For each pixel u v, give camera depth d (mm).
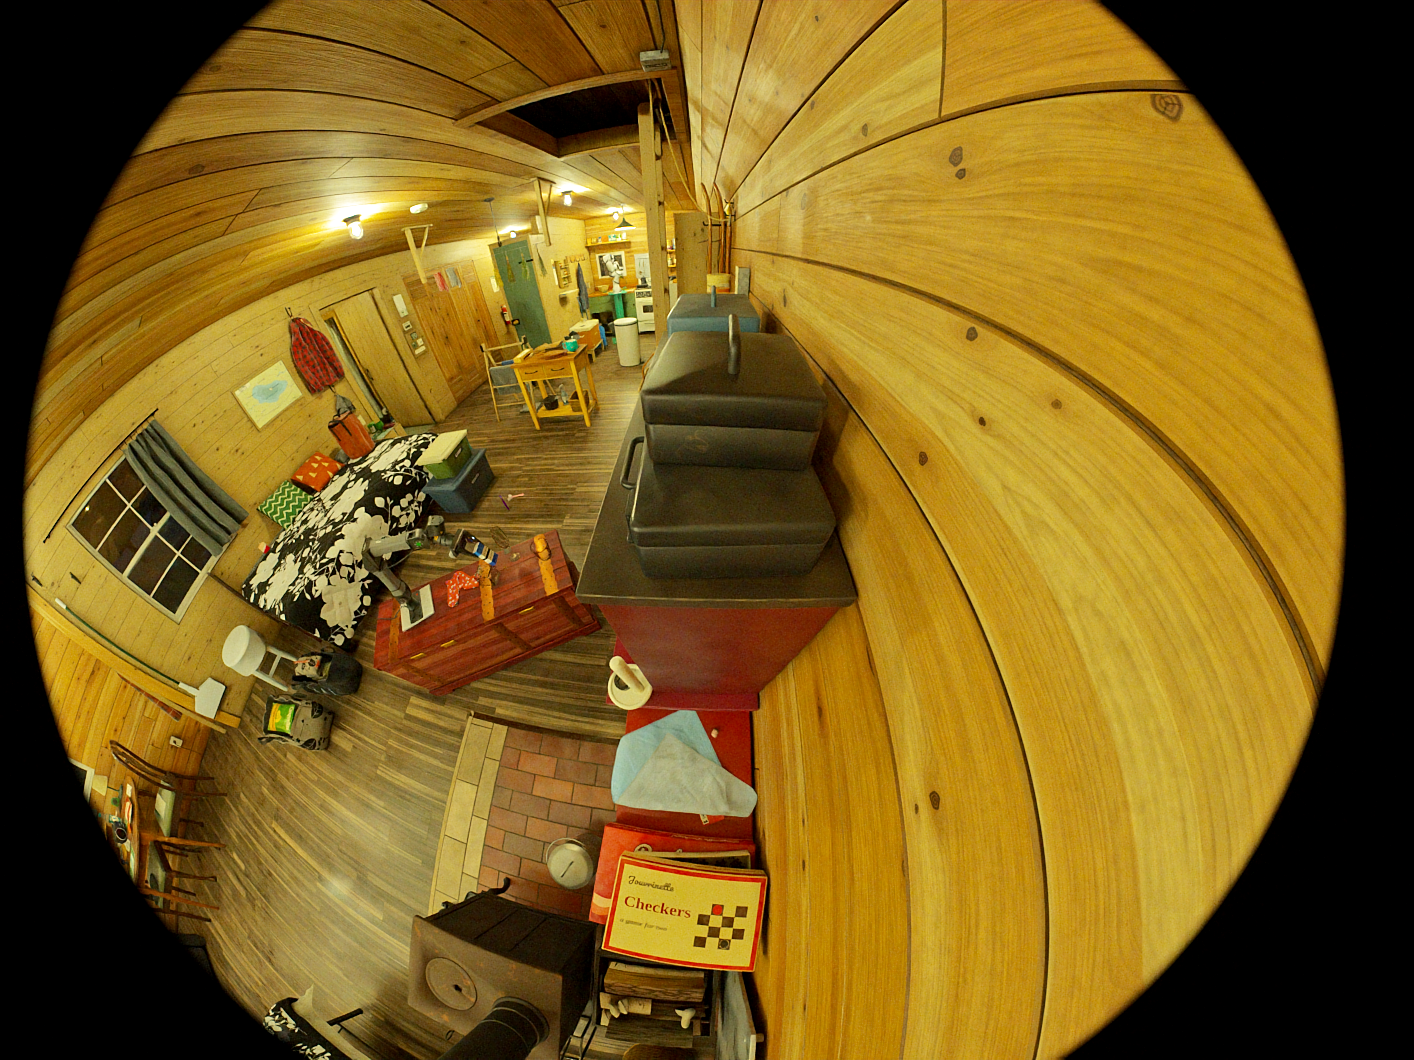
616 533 364
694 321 536
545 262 3325
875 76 108
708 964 299
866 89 128
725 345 334
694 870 458
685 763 747
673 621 372
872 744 233
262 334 1144
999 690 116
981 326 127
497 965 304
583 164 1400
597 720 1346
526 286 3303
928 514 195
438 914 407
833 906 200
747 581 313
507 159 1019
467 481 2298
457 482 2173
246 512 1226
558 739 1266
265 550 1359
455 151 726
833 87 169
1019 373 107
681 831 627
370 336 2616
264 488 1421
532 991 264
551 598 1299
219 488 983
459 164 875
